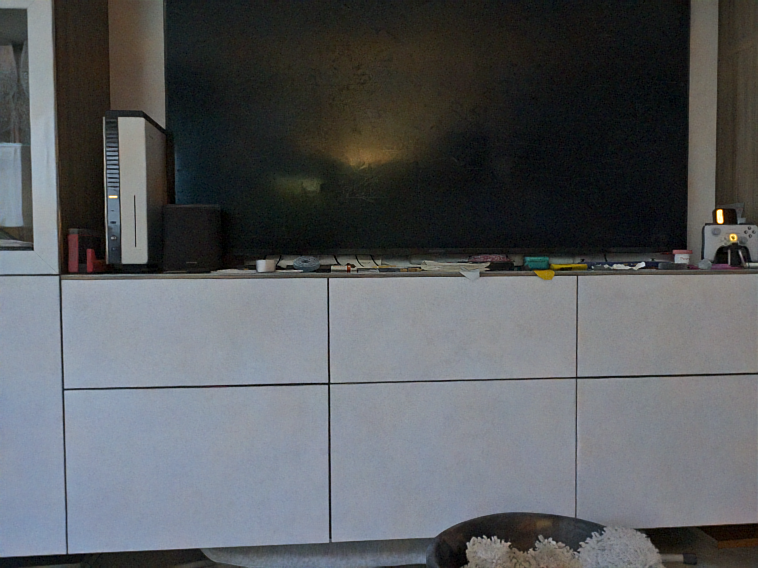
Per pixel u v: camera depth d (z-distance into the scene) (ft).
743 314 5.562
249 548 5.619
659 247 6.393
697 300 5.520
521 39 6.186
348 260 6.396
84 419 5.108
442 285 5.317
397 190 6.143
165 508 5.195
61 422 5.092
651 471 5.549
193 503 5.213
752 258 6.097
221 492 5.229
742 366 5.582
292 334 5.225
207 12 5.917
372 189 6.121
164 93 6.385
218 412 5.199
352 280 5.250
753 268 5.879
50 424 5.085
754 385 5.599
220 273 5.198
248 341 5.196
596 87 6.272
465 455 5.397
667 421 5.543
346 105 6.066
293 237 6.075
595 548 5.027
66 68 5.218
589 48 6.249
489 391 5.391
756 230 6.107
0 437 5.056
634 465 5.533
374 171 6.116
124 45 6.332
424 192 6.167
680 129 6.365
